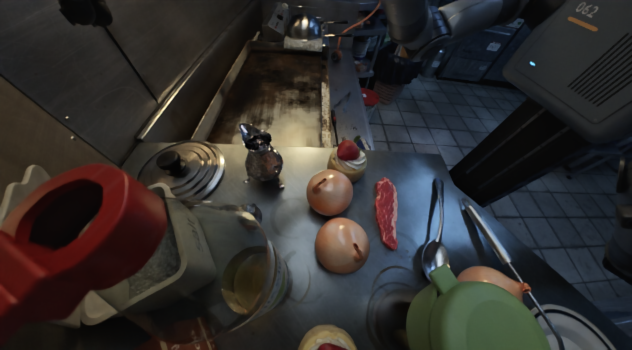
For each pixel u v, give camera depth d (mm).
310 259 288
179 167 337
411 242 310
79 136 287
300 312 248
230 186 351
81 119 287
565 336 232
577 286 1073
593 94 294
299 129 660
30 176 125
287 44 952
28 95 217
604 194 1527
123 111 364
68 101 266
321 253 242
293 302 254
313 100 761
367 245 245
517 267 292
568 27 304
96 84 306
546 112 484
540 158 519
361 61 1848
